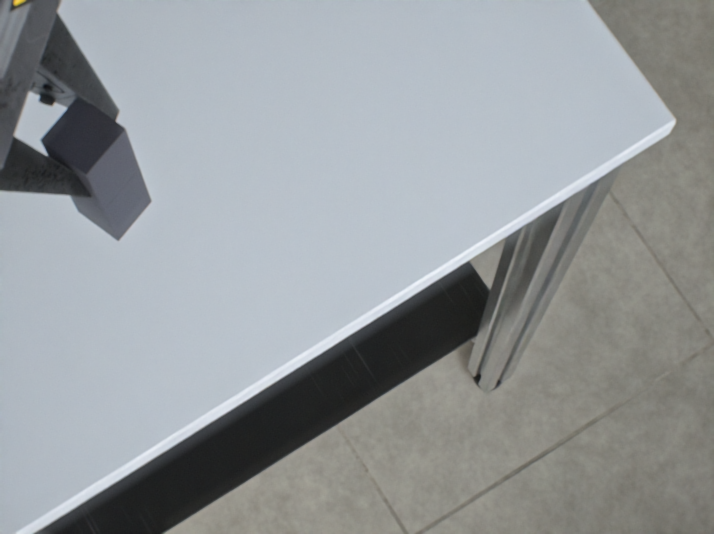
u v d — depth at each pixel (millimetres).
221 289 639
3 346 636
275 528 1514
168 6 673
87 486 620
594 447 1521
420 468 1524
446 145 651
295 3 670
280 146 654
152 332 635
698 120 1604
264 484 1526
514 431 1529
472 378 1544
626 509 1504
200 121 658
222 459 1303
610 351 1546
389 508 1516
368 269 638
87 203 501
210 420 639
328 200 647
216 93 661
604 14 1639
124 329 636
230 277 640
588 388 1537
